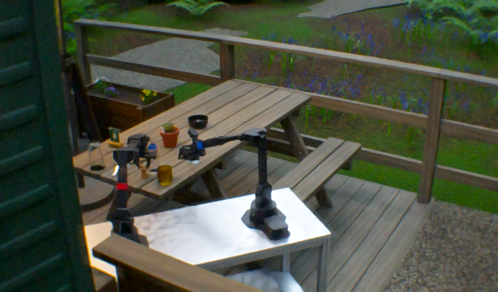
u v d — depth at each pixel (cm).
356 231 387.1
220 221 274.1
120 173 247.8
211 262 245.2
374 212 409.6
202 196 348.9
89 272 80.9
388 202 422.5
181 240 259.0
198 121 365.6
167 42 826.9
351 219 401.3
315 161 383.8
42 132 69.6
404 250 366.3
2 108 64.1
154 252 103.6
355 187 444.2
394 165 424.7
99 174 303.0
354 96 572.1
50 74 67.4
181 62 749.1
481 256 356.1
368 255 361.0
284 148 422.3
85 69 559.7
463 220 397.2
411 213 407.5
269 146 428.6
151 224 271.2
